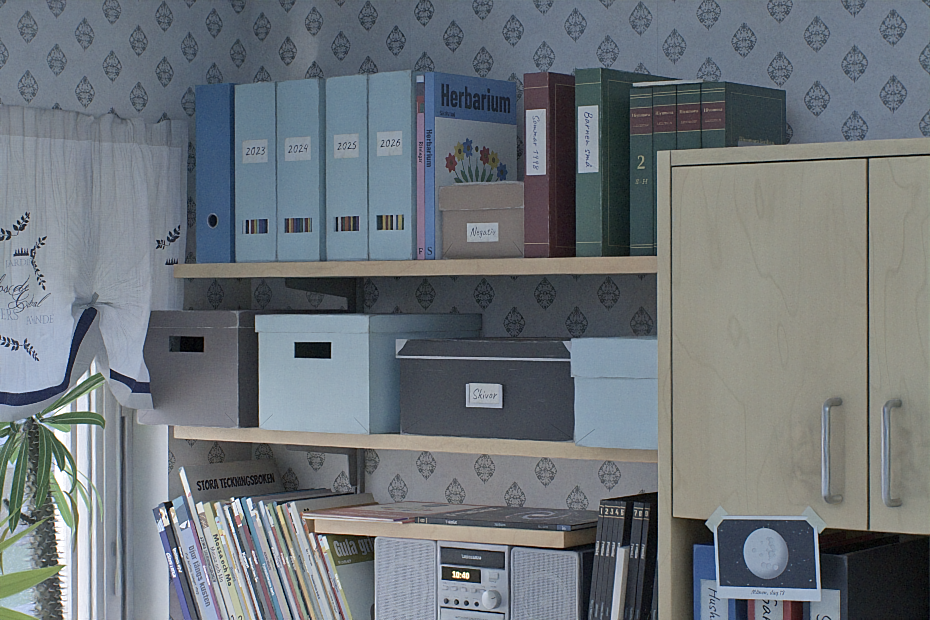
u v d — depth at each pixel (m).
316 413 3.591
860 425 2.638
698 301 2.775
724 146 3.173
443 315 3.668
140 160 3.779
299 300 4.023
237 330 3.694
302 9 4.012
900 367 2.605
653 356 3.143
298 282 3.795
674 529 2.809
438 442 3.474
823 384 2.668
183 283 3.855
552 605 3.358
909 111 3.275
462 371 3.443
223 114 3.765
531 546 3.403
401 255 3.524
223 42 4.034
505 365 3.392
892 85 3.292
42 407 3.583
